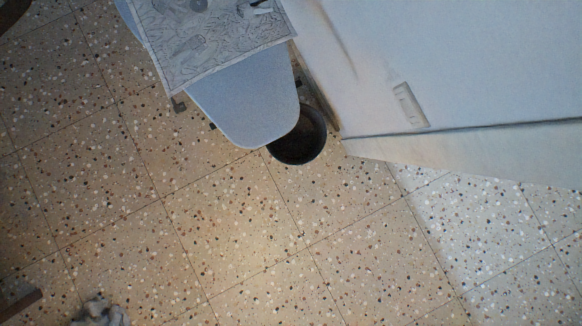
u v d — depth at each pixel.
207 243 1.866
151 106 1.938
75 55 1.964
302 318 1.832
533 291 1.856
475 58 0.541
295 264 1.859
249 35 1.087
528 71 0.454
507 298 1.851
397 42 0.761
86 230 1.867
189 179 1.899
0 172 1.894
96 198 1.885
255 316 1.831
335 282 1.852
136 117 1.931
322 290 1.847
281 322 1.829
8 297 1.829
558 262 1.873
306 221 1.882
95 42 1.972
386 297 1.846
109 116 1.930
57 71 1.953
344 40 1.093
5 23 1.969
